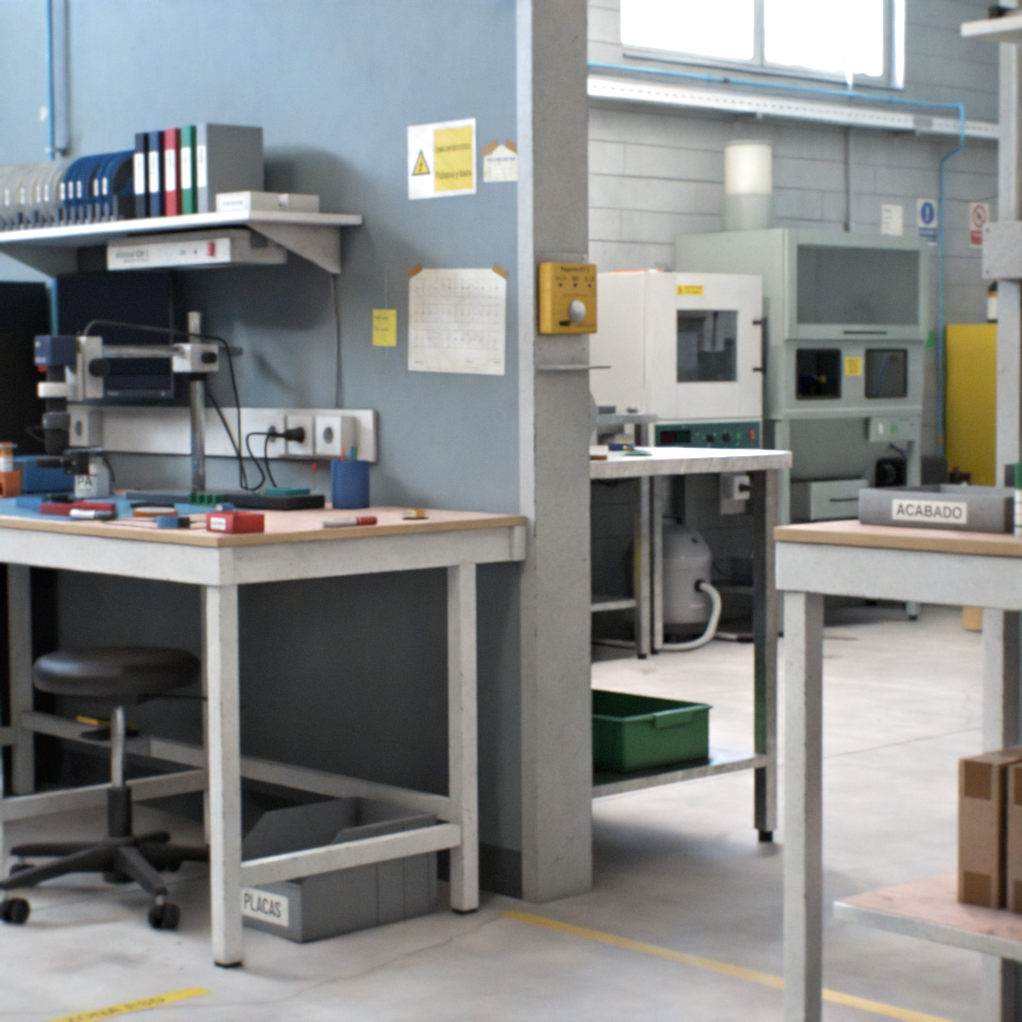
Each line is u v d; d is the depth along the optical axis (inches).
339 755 195.45
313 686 197.70
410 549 169.09
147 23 211.51
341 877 168.41
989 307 407.66
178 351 196.18
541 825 177.53
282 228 187.54
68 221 207.19
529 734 177.23
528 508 176.02
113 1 215.54
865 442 363.35
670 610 338.43
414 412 185.77
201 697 175.53
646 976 156.56
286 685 200.61
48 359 186.93
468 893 174.32
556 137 175.40
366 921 170.30
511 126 175.47
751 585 357.56
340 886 168.38
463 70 179.25
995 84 418.73
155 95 211.13
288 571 161.42
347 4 189.56
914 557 117.35
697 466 190.49
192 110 206.85
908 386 366.42
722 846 198.53
